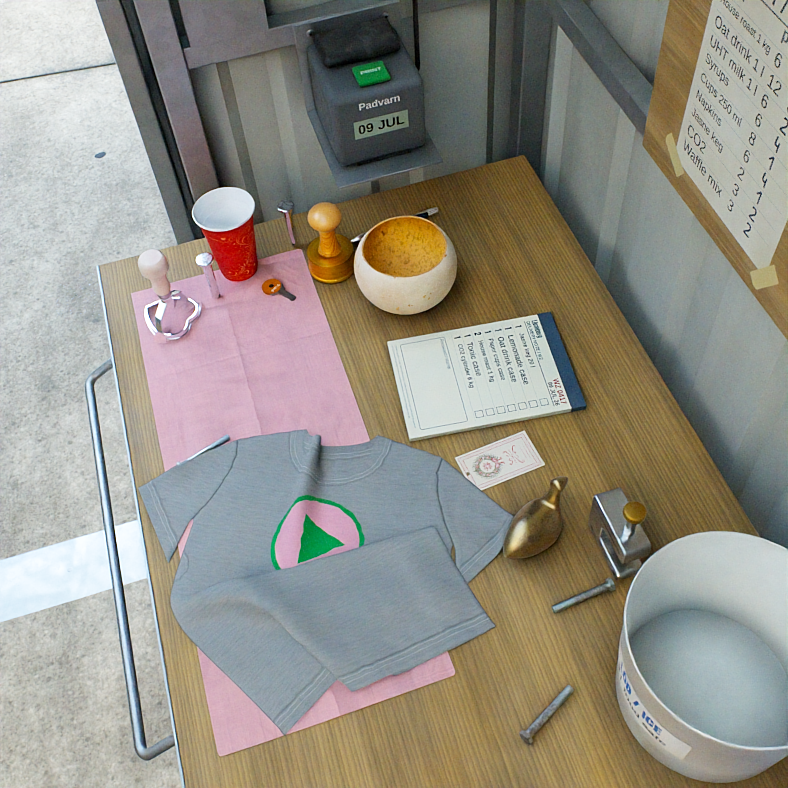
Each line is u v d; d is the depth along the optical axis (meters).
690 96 0.873
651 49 1.078
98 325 2.445
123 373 1.186
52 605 1.982
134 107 1.357
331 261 1.234
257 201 1.441
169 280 1.278
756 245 0.834
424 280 1.139
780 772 0.857
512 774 0.871
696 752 0.787
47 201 2.748
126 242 2.624
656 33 1.057
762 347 0.992
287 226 1.269
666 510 1.023
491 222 1.304
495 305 1.213
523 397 1.116
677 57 0.877
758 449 1.089
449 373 1.144
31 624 1.960
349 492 1.058
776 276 0.817
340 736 0.902
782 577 0.853
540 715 0.894
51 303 2.503
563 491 1.045
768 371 0.994
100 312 2.472
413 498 1.049
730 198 0.855
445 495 1.049
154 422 1.138
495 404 1.112
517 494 1.046
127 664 1.000
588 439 1.083
